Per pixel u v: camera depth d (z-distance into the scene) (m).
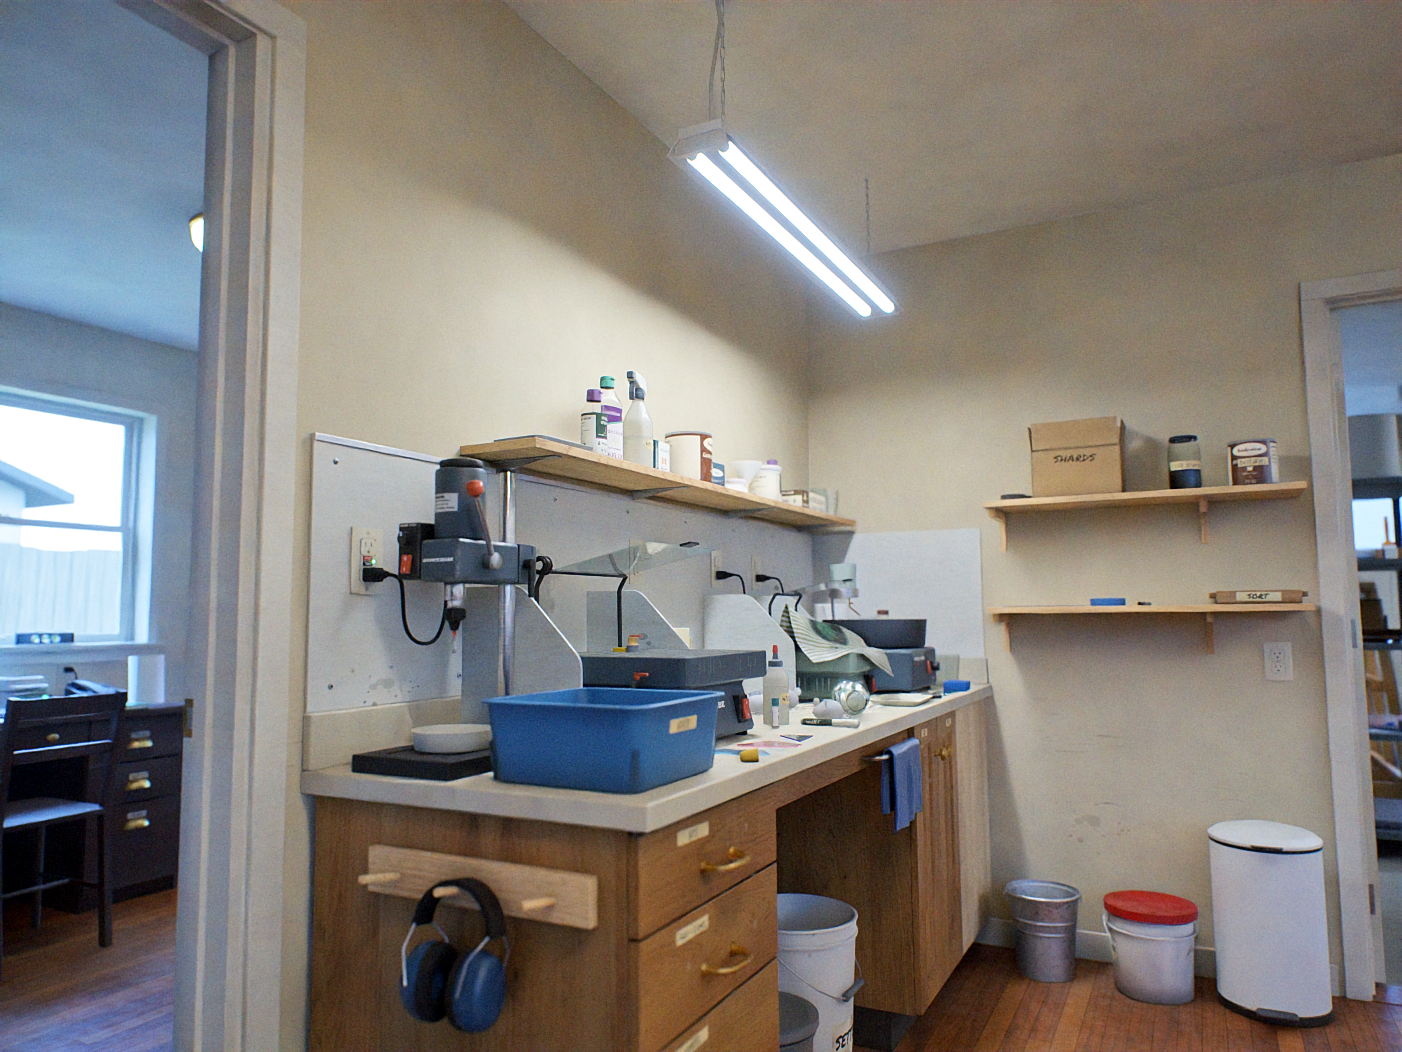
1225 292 2.998
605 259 2.404
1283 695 2.848
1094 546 3.124
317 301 1.597
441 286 1.866
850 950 2.275
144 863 3.793
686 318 2.780
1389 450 4.406
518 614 1.775
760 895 1.560
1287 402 2.898
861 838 2.475
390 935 1.423
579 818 1.267
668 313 2.684
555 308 2.202
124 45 2.228
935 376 3.412
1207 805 2.920
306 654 1.539
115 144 2.690
